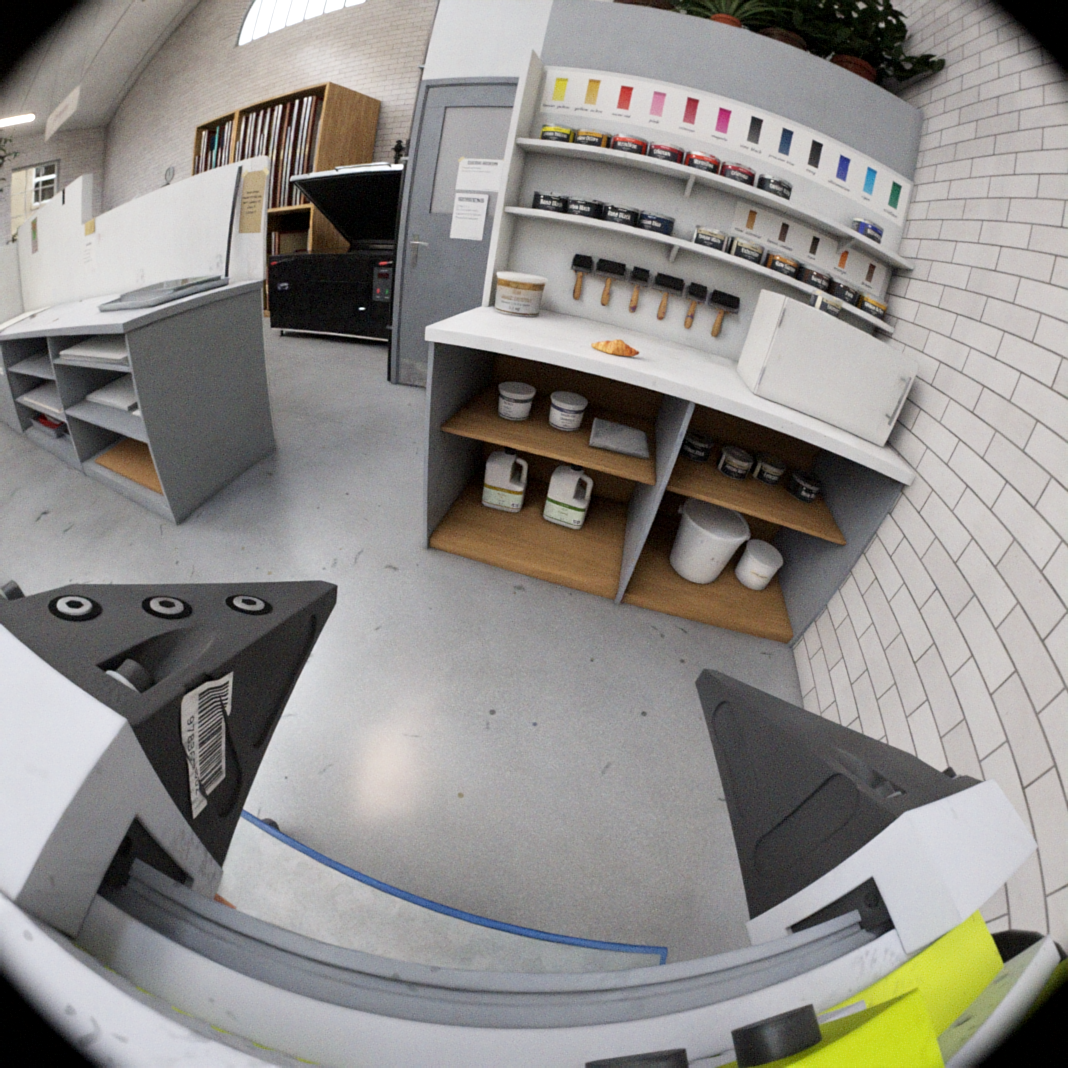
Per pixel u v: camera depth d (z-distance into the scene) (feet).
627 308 4.957
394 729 3.420
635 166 3.784
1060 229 0.913
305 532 5.175
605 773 3.400
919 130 2.273
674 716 3.958
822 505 4.794
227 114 8.964
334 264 10.324
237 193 4.002
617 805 3.159
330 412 7.984
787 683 4.420
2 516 3.655
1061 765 0.851
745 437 5.527
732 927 2.231
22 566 3.222
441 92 5.472
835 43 2.188
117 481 4.782
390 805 2.863
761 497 4.595
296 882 0.943
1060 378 1.314
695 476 4.675
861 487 4.079
